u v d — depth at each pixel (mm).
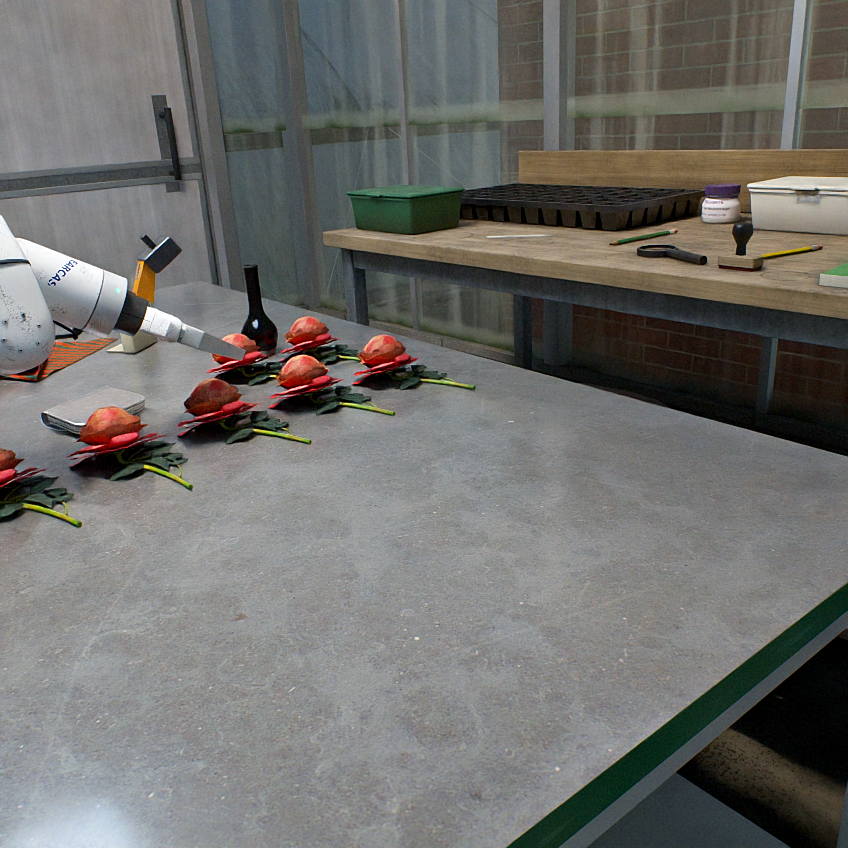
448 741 513
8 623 664
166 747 522
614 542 733
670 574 678
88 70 2469
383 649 605
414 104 5566
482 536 756
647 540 733
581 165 1906
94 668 602
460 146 5578
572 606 643
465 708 540
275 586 695
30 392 1256
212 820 465
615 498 813
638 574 681
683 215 1656
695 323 1146
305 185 2883
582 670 570
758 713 1561
